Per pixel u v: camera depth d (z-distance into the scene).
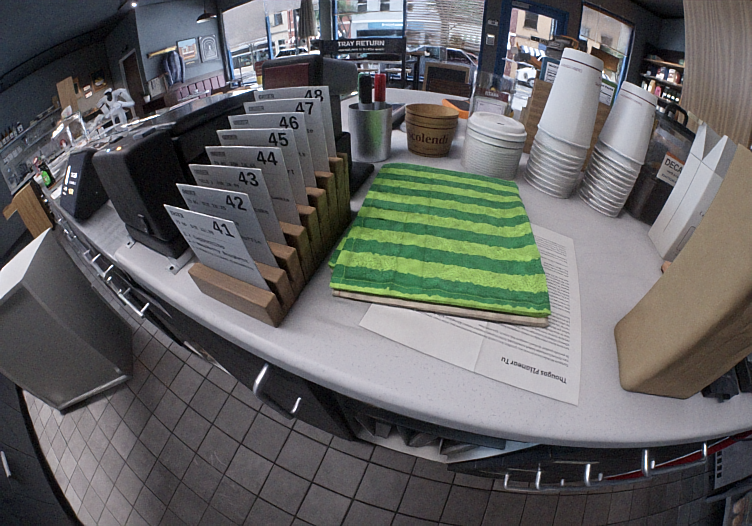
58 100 1.770
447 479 0.709
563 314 0.197
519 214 0.261
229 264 0.176
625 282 0.222
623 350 0.156
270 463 0.737
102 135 1.460
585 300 0.208
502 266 0.217
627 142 0.237
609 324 0.186
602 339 0.177
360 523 0.599
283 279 0.187
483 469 0.440
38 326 0.440
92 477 0.446
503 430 0.142
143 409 0.786
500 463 0.361
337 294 0.213
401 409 0.165
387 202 0.284
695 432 0.084
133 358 0.956
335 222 0.249
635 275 0.229
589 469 0.232
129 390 0.831
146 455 0.641
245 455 0.745
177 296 0.212
